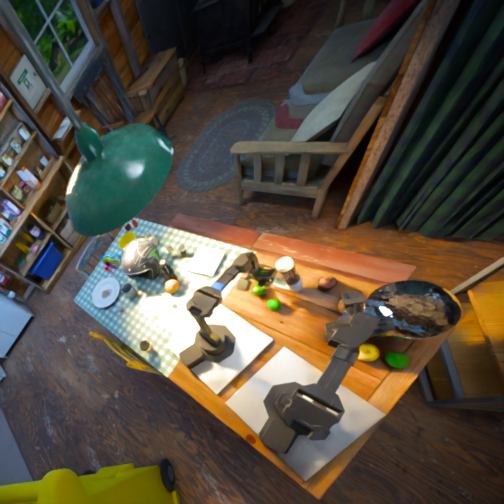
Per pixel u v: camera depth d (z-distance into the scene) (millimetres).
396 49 1057
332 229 1709
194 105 2992
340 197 1749
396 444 1230
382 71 1058
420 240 1435
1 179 2476
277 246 1455
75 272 3207
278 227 1924
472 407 1106
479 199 1107
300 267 1086
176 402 1912
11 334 3238
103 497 1046
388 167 1200
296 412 583
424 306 703
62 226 3085
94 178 547
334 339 621
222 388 1084
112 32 2755
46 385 2797
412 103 1275
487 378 998
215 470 1620
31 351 3167
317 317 991
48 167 2654
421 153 1073
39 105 2531
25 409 2859
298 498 1360
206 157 2591
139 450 1948
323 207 1790
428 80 1184
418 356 803
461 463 1108
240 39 2573
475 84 843
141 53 3074
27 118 2302
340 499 1273
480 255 1285
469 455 1103
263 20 2488
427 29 808
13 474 2614
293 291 1070
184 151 2817
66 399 2557
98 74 2673
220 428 1685
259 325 1100
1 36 2203
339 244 1656
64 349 2830
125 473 1582
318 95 1666
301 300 1042
